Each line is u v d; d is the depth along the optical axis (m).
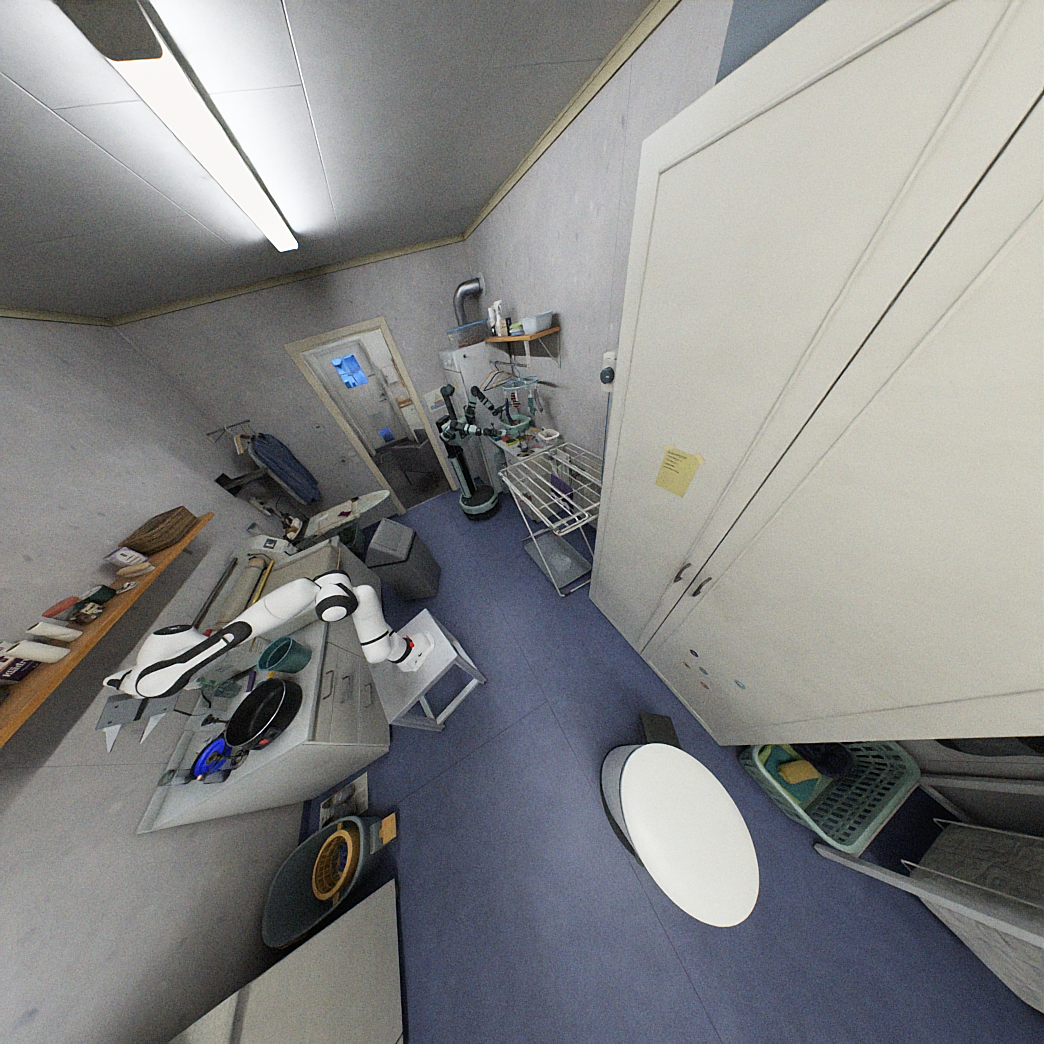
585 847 1.081
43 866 0.676
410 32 0.592
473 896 1.053
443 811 1.260
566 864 1.059
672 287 0.526
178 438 1.699
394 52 0.624
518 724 1.454
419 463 3.559
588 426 1.794
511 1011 0.861
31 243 0.851
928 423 0.335
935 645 0.419
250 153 0.777
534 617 1.920
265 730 0.926
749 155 0.366
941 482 0.346
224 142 0.644
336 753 1.171
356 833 1.120
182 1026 0.751
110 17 0.408
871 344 0.347
